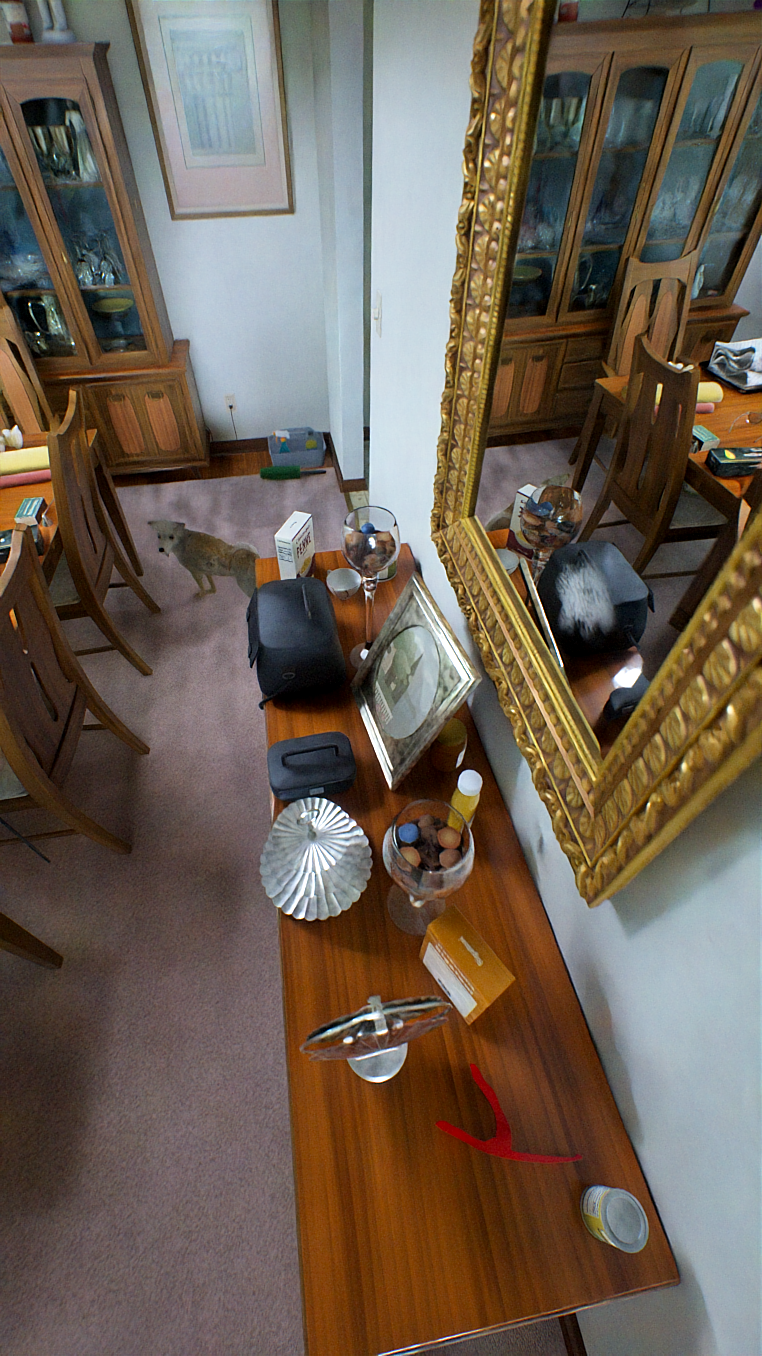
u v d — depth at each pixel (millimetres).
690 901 584
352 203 2274
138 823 1892
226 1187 1288
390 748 1154
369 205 2772
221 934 1653
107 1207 1268
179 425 3024
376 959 933
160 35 2236
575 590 698
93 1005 1535
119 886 1751
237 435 3543
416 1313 673
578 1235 715
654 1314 780
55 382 2756
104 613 2059
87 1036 1487
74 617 2041
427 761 1188
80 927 1671
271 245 2830
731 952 533
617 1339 919
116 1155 1327
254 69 2350
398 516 1815
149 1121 1368
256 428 3529
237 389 3332
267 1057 1452
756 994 507
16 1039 1485
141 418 2964
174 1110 1382
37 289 2789
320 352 3251
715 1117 589
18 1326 1151
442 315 1126
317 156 2584
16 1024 1507
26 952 1431
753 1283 563
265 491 3283
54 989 1562
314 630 1200
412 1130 786
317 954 939
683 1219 676
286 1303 1168
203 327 3057
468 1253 706
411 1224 724
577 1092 812
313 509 3151
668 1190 701
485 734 1201
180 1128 1359
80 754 2079
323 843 925
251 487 3315
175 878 1766
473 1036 859
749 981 514
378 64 1356
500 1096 810
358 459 3141
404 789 1144
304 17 2276
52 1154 1330
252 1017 1512
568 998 892
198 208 2660
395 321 1519
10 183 2485
